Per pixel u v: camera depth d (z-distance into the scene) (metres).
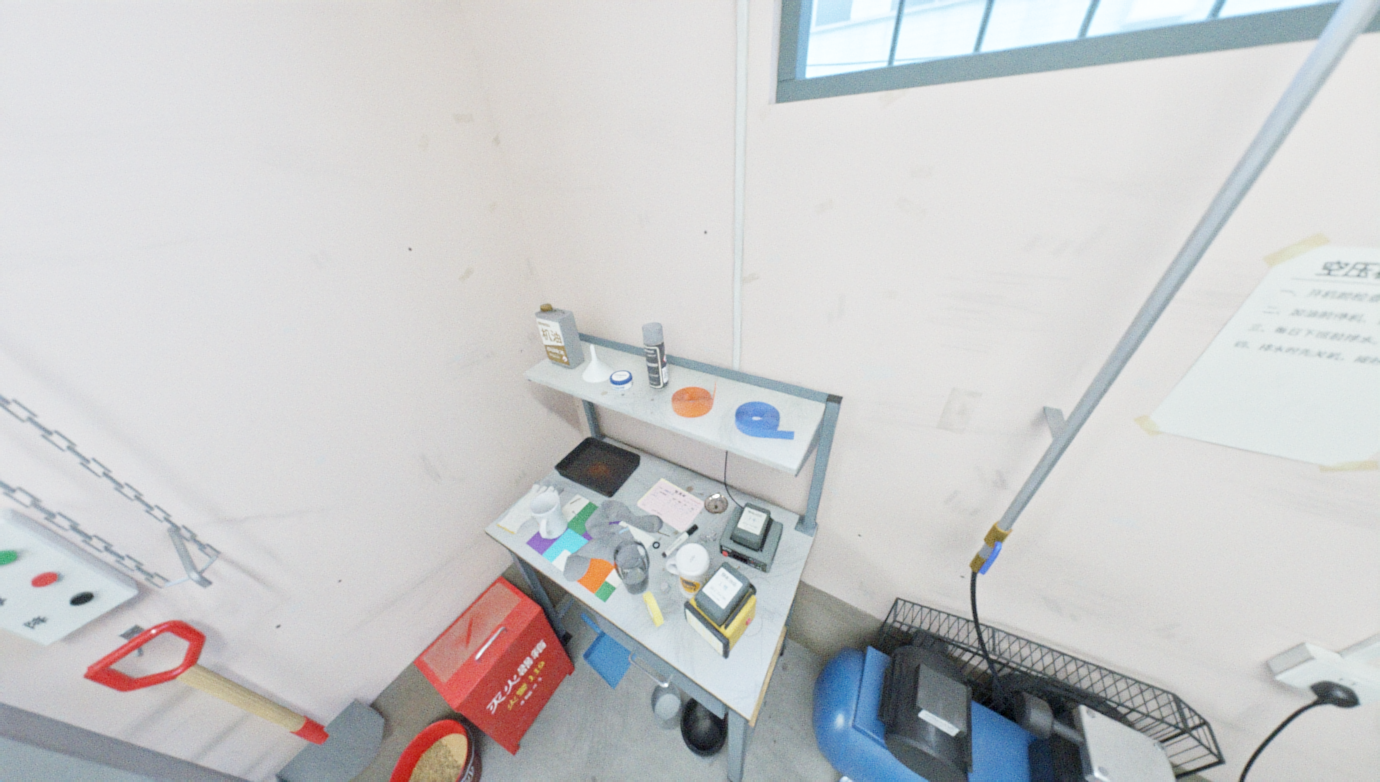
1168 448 0.620
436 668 1.150
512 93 0.945
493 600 1.314
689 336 1.046
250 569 0.822
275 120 0.696
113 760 0.677
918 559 1.021
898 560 1.061
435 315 1.017
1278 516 0.591
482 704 1.158
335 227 0.802
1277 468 0.564
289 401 0.808
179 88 0.603
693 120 0.750
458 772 1.232
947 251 0.641
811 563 1.278
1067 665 0.942
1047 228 0.563
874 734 0.990
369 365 0.916
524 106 0.946
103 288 0.590
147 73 0.577
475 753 1.303
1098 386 0.541
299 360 0.806
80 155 0.548
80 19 0.524
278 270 0.746
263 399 0.773
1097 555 0.767
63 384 0.581
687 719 1.309
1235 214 0.468
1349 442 0.513
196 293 0.668
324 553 0.933
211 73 0.625
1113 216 0.522
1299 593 0.626
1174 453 0.619
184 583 0.742
